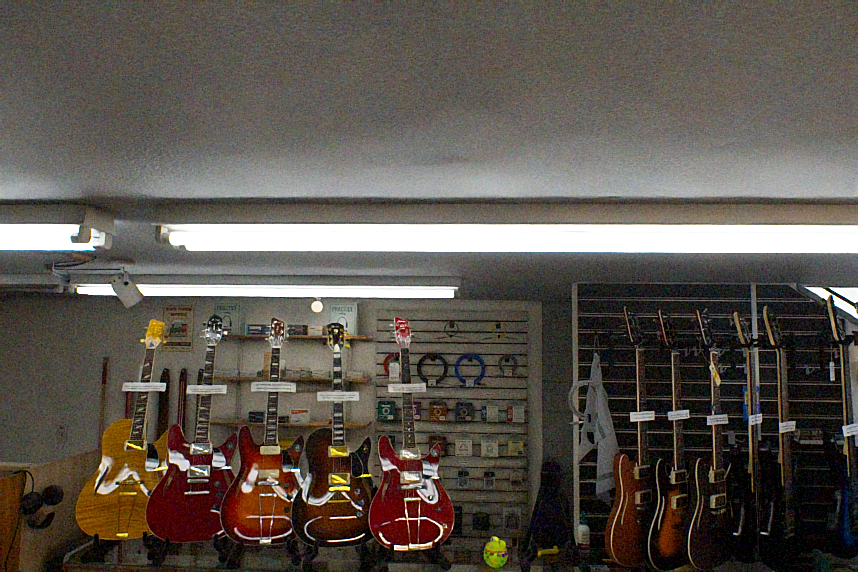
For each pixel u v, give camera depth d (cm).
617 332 285.0
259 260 228.1
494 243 131.1
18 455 431.2
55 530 271.9
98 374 433.8
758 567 263.4
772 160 97.8
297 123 83.9
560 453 412.0
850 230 129.9
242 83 71.0
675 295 285.3
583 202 128.7
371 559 248.3
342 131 86.9
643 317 285.1
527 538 261.1
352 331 406.2
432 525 254.3
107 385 432.7
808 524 272.4
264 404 425.5
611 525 236.5
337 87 71.9
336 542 251.2
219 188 120.4
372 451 418.5
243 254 212.7
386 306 427.7
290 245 141.1
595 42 60.3
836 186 113.0
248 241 133.7
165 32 59.3
